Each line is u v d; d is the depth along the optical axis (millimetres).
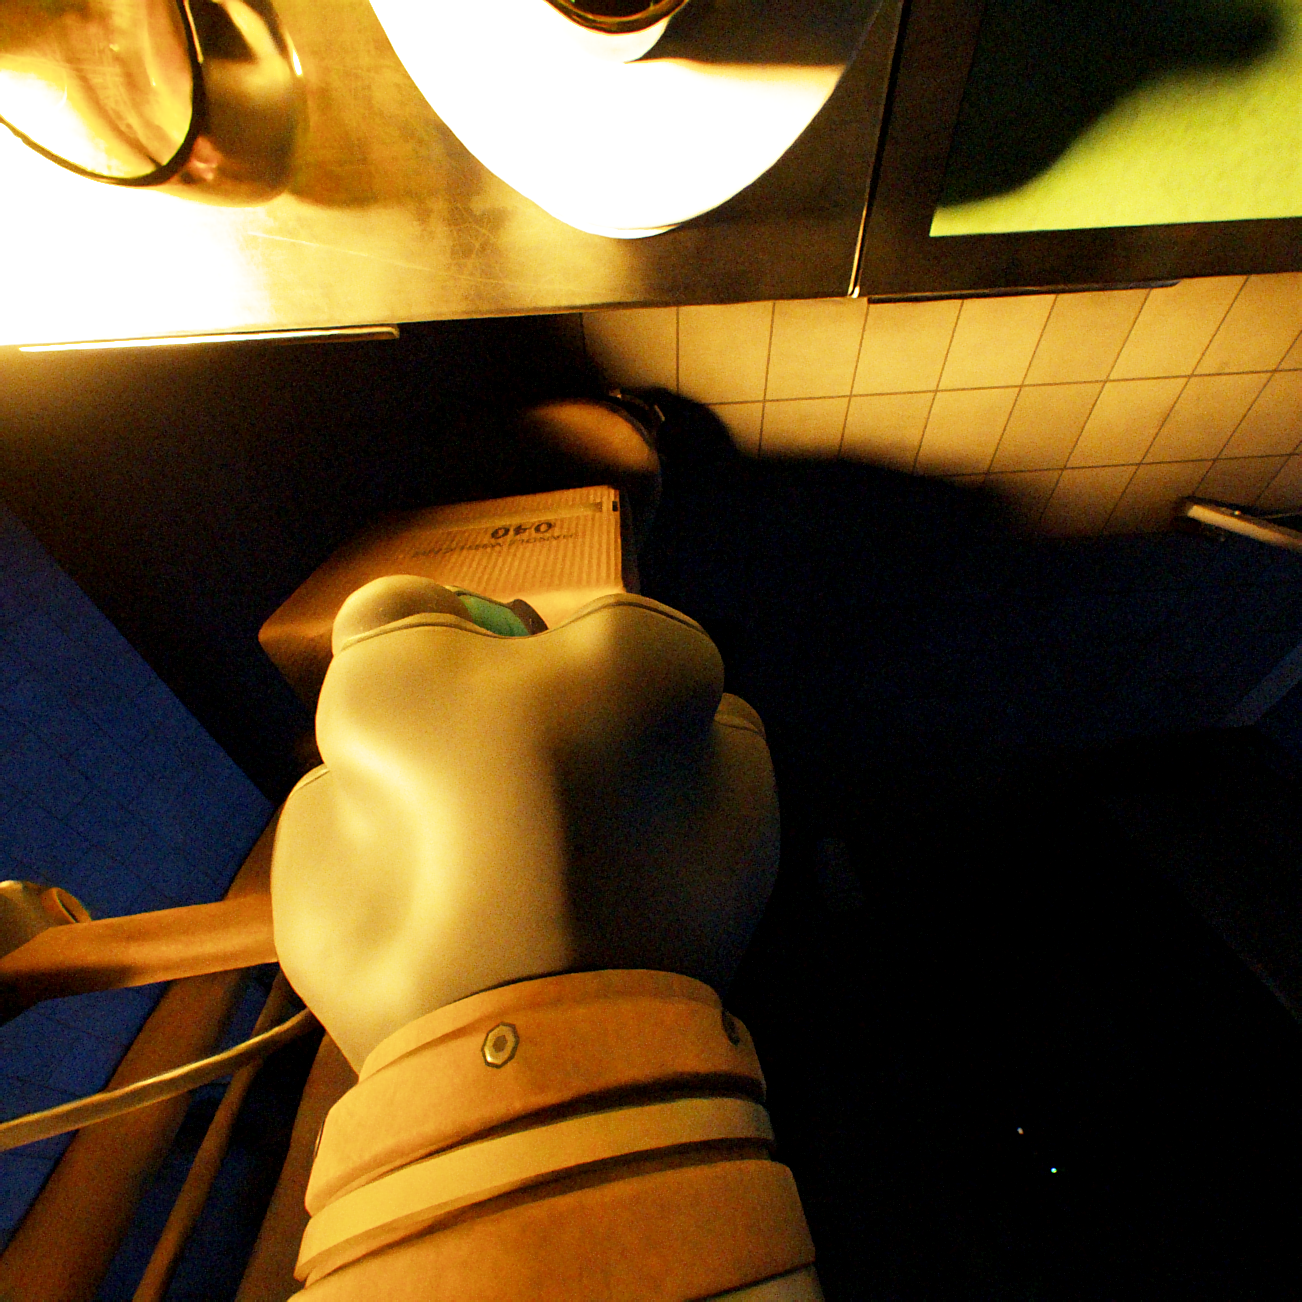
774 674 1641
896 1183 4375
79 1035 1141
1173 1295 2270
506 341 1017
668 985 65
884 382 1104
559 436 893
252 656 1481
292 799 94
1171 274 252
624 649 78
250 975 395
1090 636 1610
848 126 213
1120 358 1099
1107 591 1500
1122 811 1962
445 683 72
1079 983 2667
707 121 144
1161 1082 1805
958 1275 3969
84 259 226
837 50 137
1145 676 1742
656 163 149
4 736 1043
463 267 235
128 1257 1213
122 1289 1195
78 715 1182
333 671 76
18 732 1066
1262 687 1807
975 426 1174
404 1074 53
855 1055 4947
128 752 1291
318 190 216
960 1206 4104
